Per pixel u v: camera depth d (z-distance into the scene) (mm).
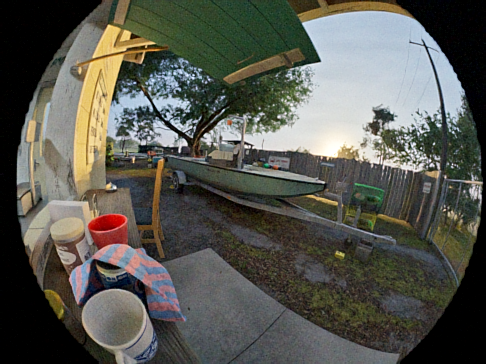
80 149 499
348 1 361
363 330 640
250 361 529
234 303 1014
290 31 415
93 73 421
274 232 2428
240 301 1043
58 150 340
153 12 312
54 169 336
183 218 2466
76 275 128
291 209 2616
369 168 4109
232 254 1711
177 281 1128
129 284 157
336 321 802
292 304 1033
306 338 691
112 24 285
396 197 3474
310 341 661
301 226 2766
